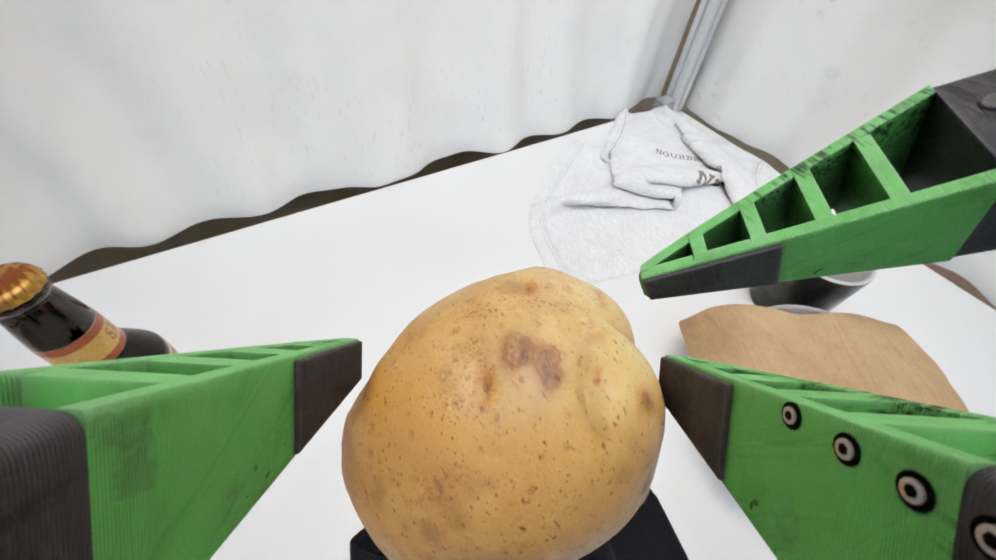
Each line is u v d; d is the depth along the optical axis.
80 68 0.398
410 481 0.080
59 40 0.378
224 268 0.514
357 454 0.088
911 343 0.414
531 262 0.547
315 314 0.478
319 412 0.083
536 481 0.075
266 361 0.066
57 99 0.398
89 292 0.481
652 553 0.343
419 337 0.092
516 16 0.556
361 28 0.469
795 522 0.055
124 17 0.376
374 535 0.089
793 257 0.098
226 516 0.058
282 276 0.511
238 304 0.481
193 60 0.427
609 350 0.088
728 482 0.072
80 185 0.449
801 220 0.100
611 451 0.079
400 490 0.081
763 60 0.679
